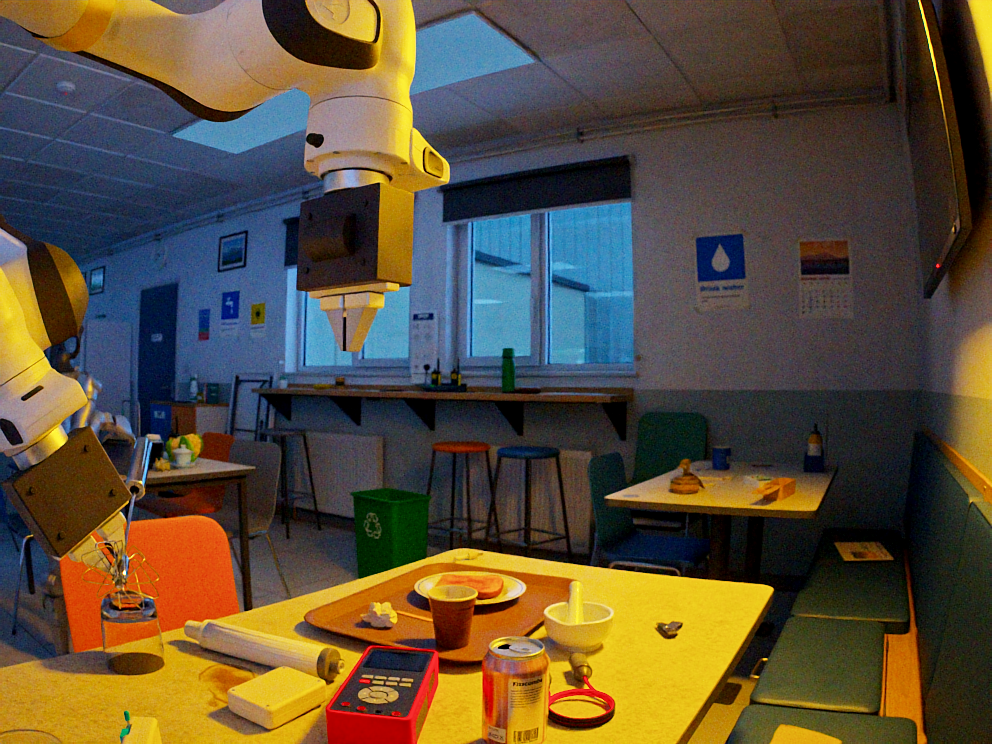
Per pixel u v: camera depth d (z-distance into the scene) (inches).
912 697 46.47
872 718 41.37
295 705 25.54
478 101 145.62
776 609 117.89
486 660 24.16
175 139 159.77
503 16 106.97
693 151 142.66
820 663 53.30
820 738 39.21
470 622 35.24
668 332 145.52
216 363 232.52
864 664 51.41
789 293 131.07
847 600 69.87
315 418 203.18
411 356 181.01
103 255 286.15
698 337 141.79
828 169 126.15
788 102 128.34
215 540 53.95
